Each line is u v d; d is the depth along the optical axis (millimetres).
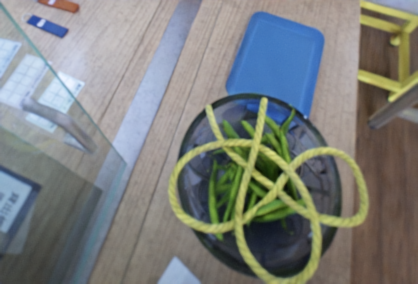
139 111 527
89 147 244
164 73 567
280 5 657
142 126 512
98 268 410
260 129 404
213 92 548
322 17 637
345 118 517
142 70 576
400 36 1537
